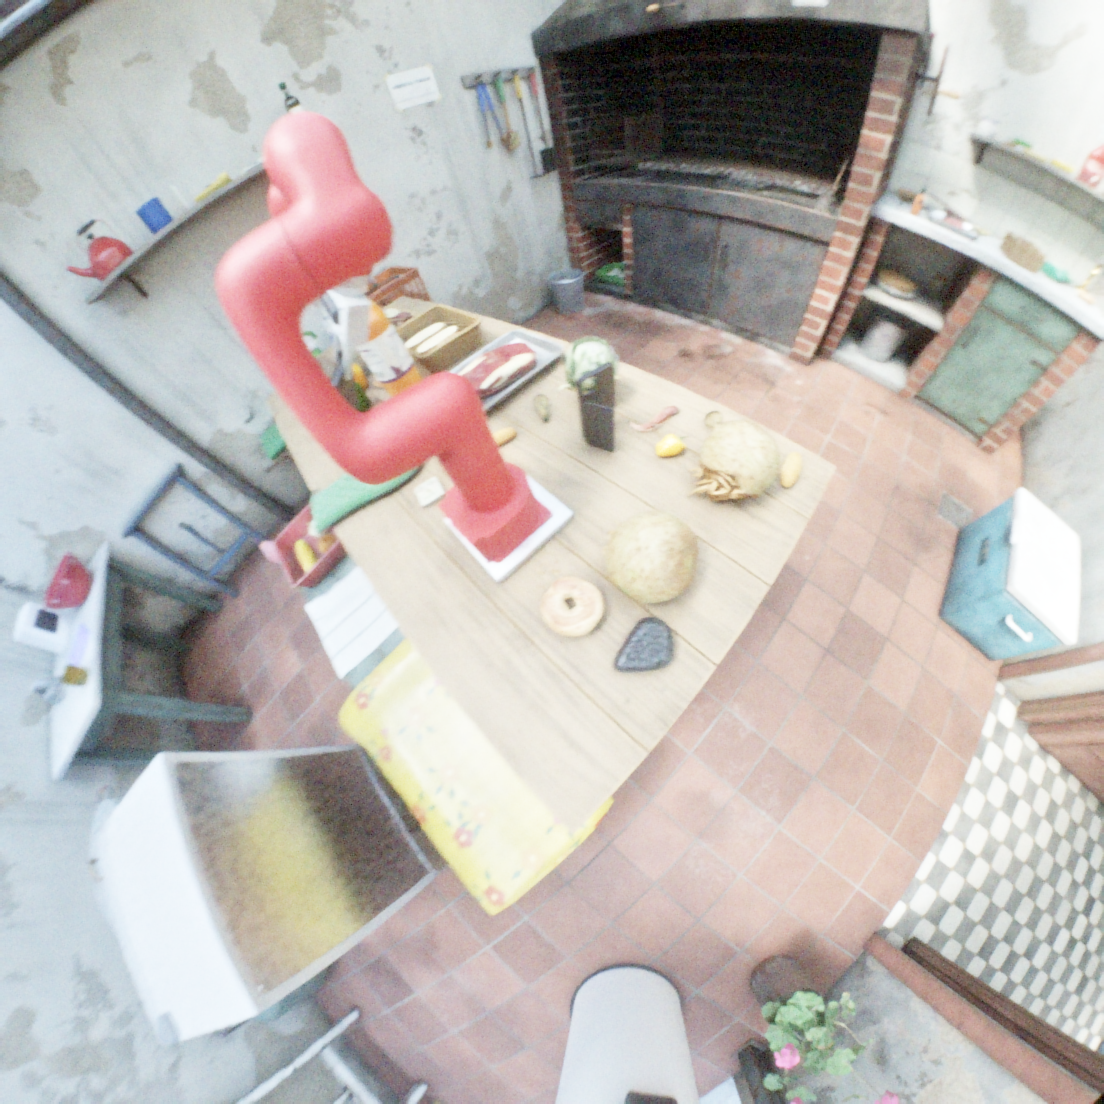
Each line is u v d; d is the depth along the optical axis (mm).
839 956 486
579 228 1928
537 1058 487
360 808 709
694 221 1419
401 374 738
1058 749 447
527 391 735
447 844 579
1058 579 509
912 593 963
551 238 1965
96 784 628
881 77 387
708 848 785
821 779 793
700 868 760
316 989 581
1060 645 493
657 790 904
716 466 455
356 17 512
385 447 312
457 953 725
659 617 454
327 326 1297
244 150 679
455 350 835
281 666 1359
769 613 1079
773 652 1017
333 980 667
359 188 188
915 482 1149
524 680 451
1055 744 457
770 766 857
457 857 563
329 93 710
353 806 695
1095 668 339
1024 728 585
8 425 504
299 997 502
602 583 494
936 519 1052
